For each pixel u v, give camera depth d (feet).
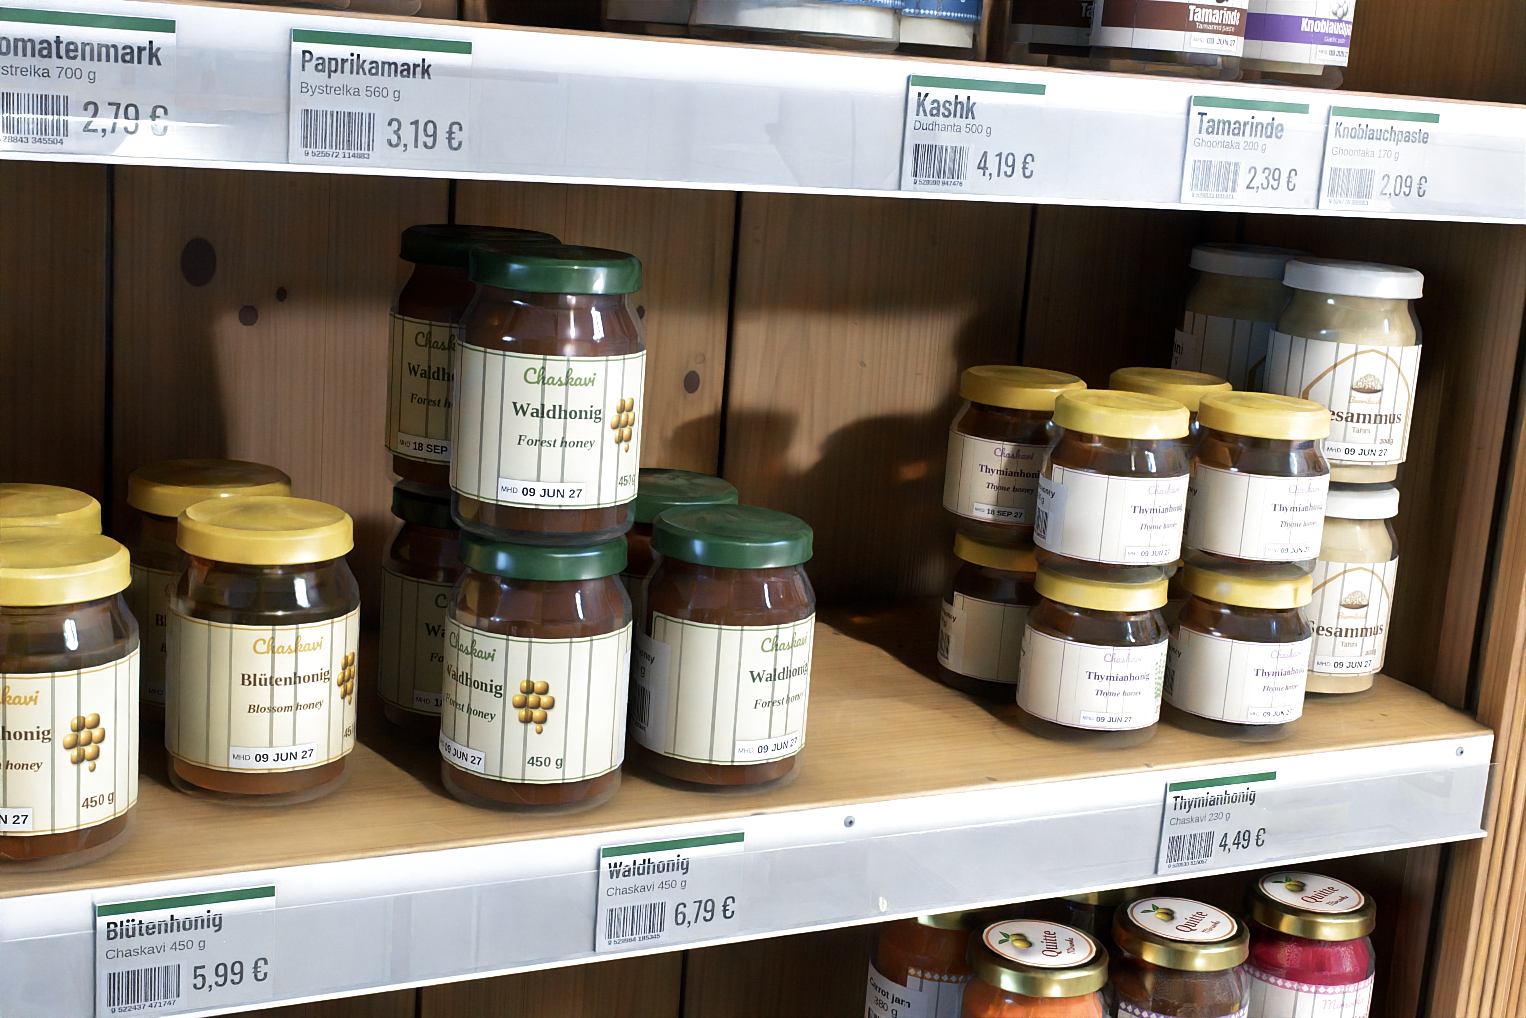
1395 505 3.385
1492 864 3.382
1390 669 3.608
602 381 2.546
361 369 3.318
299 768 2.606
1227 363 3.512
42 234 3.054
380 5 3.203
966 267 3.788
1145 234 3.953
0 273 3.040
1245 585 3.118
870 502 3.808
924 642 3.592
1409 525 3.557
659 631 2.743
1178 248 3.995
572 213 3.420
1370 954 3.674
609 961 3.775
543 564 2.572
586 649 2.606
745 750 2.742
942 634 3.337
